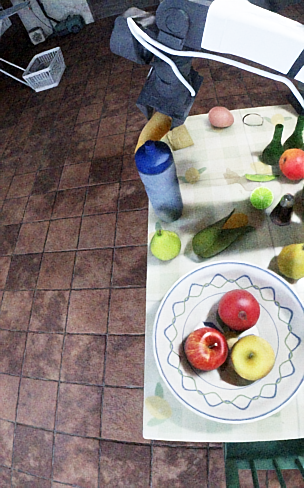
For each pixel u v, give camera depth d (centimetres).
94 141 204.4
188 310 50.1
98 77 254.8
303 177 57.8
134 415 109.6
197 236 54.5
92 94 240.5
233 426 40.9
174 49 30.2
